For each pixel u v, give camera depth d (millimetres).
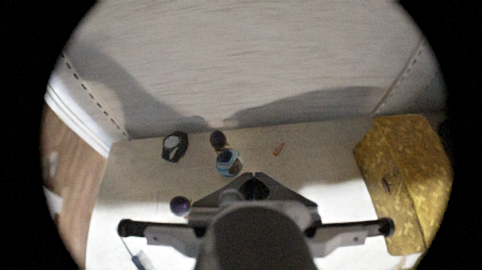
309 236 106
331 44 313
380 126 322
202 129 478
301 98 424
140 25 249
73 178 1230
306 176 400
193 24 261
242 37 289
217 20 261
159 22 250
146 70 315
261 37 292
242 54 315
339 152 432
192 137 462
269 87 385
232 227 73
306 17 269
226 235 69
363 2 249
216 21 262
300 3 251
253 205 89
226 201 105
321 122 482
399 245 275
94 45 257
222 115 442
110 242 326
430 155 287
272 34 290
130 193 382
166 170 412
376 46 320
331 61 344
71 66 265
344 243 100
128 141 458
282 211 90
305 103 439
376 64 356
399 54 336
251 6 249
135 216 356
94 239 326
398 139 307
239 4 245
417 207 240
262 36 291
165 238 103
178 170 412
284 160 422
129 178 402
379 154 330
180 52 297
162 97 373
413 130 318
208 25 266
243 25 272
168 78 337
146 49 282
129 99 364
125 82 328
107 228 340
